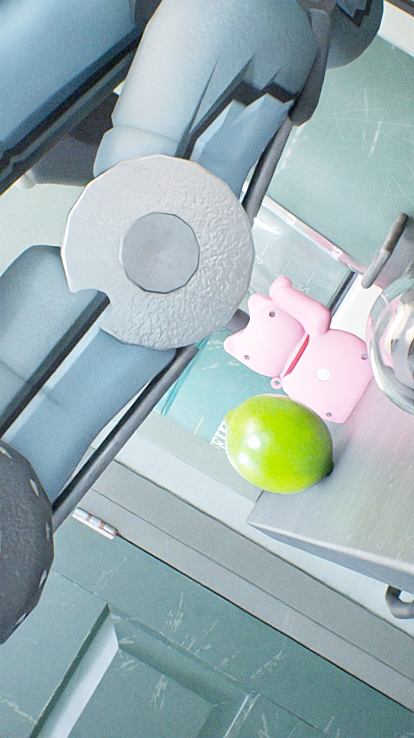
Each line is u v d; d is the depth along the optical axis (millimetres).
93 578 2517
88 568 2518
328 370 777
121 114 126
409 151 632
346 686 2507
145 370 125
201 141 123
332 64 190
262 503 1132
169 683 2504
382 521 431
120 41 135
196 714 2500
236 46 122
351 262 692
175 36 124
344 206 658
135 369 124
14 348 120
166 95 123
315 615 2503
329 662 2511
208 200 122
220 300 122
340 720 2501
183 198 121
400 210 644
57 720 2500
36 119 129
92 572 2518
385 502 448
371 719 2502
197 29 123
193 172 121
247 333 784
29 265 124
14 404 119
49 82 130
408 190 638
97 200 120
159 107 123
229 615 2515
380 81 633
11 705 2491
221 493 2538
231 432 685
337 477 647
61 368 121
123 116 126
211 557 2509
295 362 781
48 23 128
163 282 121
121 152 124
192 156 123
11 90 127
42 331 120
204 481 2539
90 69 133
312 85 127
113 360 123
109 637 2517
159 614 2513
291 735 2496
